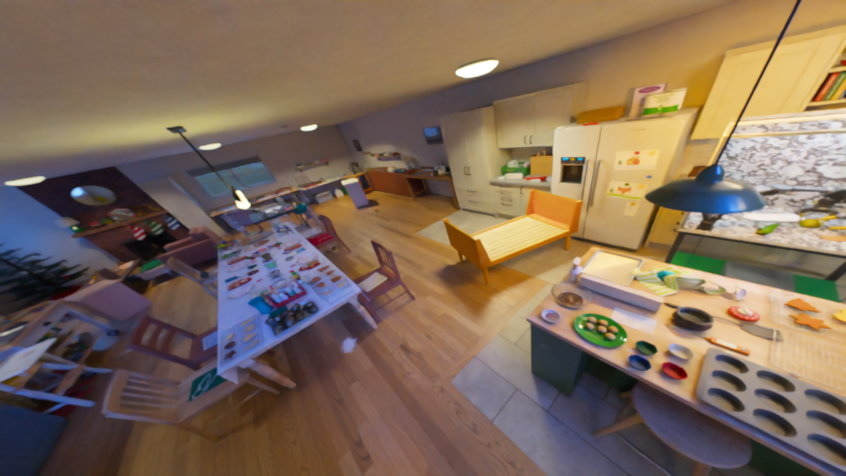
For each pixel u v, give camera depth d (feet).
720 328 3.270
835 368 2.648
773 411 2.370
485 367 5.802
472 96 11.638
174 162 17.676
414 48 3.876
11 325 7.738
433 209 16.198
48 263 15.585
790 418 2.304
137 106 3.821
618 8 4.076
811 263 5.941
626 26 5.767
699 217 5.652
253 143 20.233
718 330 3.251
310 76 4.226
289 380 6.135
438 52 4.450
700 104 6.791
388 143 19.527
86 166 12.142
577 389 5.011
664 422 3.067
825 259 5.741
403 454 4.591
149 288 13.545
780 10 5.201
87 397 7.326
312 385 6.250
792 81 5.068
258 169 21.258
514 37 4.538
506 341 6.319
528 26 4.006
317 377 6.432
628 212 7.630
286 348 7.566
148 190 16.108
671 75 6.838
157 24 1.833
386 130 18.584
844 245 4.125
